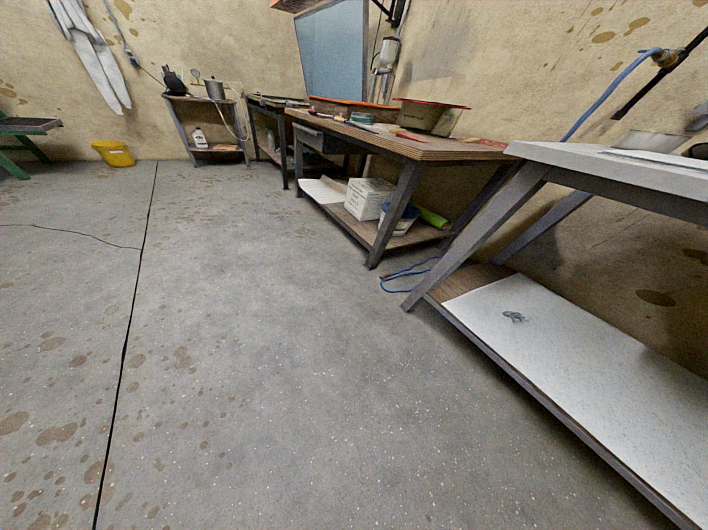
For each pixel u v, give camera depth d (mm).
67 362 694
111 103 1794
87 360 704
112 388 650
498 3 912
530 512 534
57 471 509
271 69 2150
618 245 847
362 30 1348
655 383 625
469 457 607
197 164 2374
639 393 596
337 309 976
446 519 511
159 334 799
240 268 1125
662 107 674
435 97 1270
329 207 1438
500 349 663
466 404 716
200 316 876
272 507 499
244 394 673
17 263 998
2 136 1792
